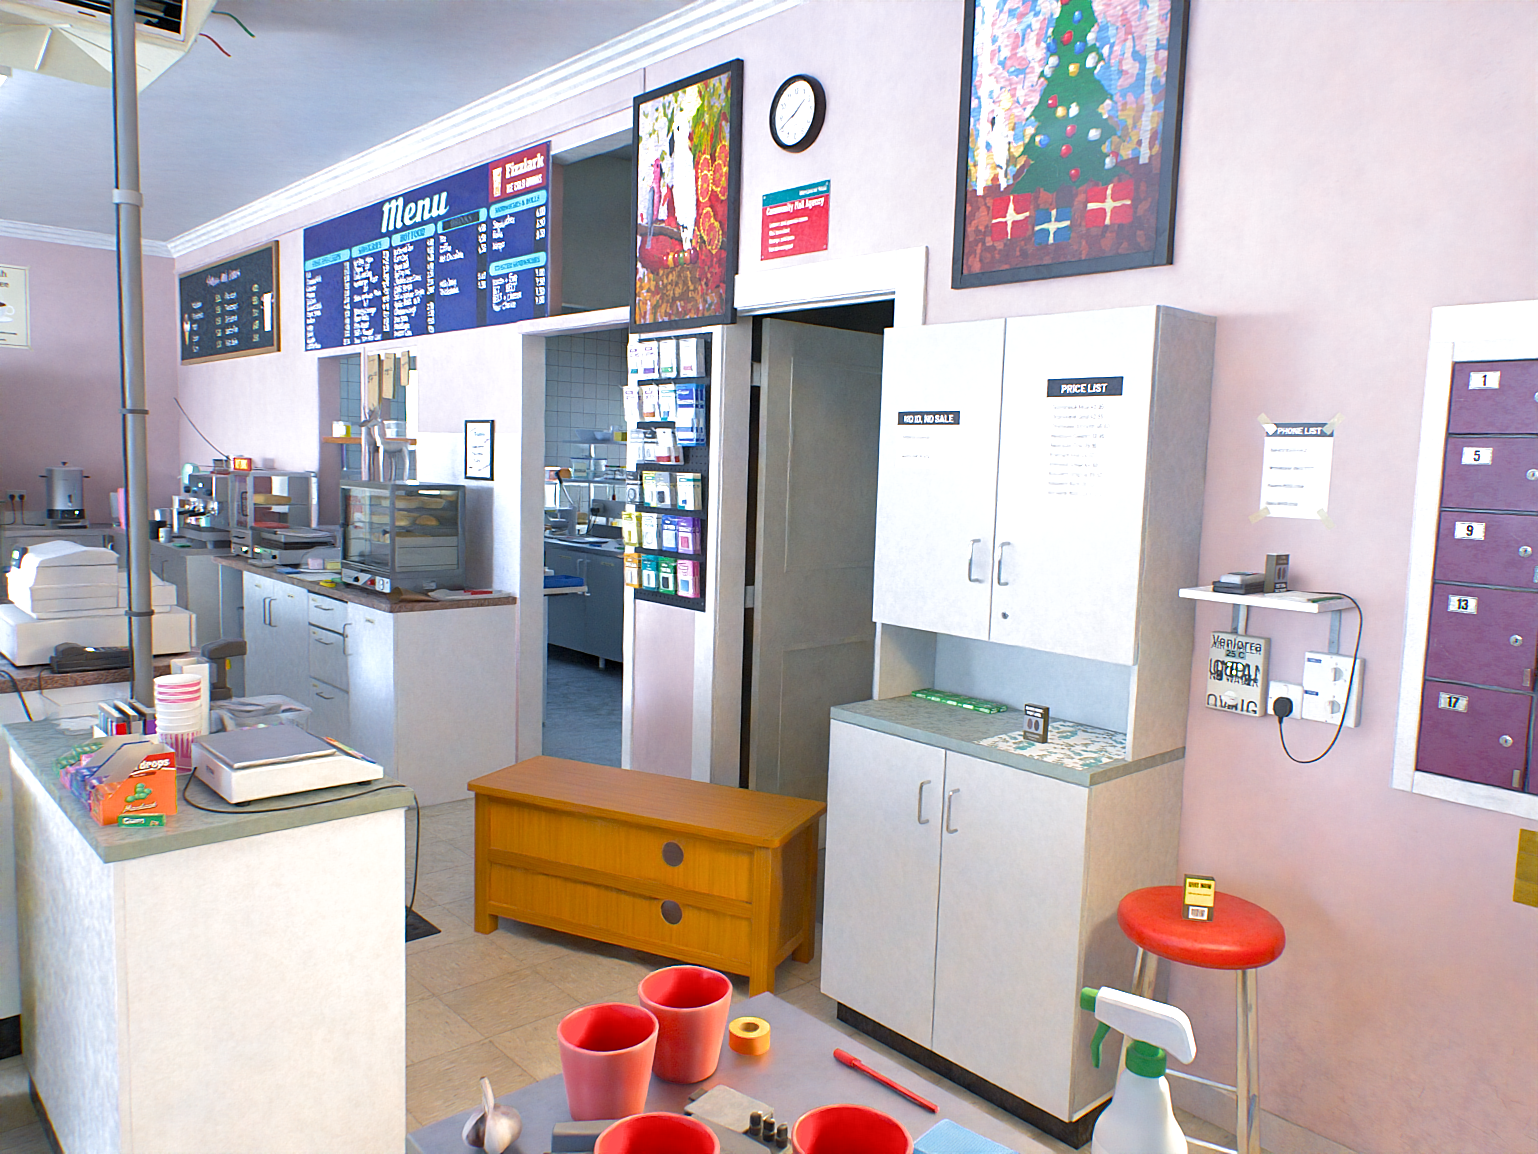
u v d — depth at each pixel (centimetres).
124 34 265.4
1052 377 263.6
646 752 440.9
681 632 420.2
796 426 418.8
